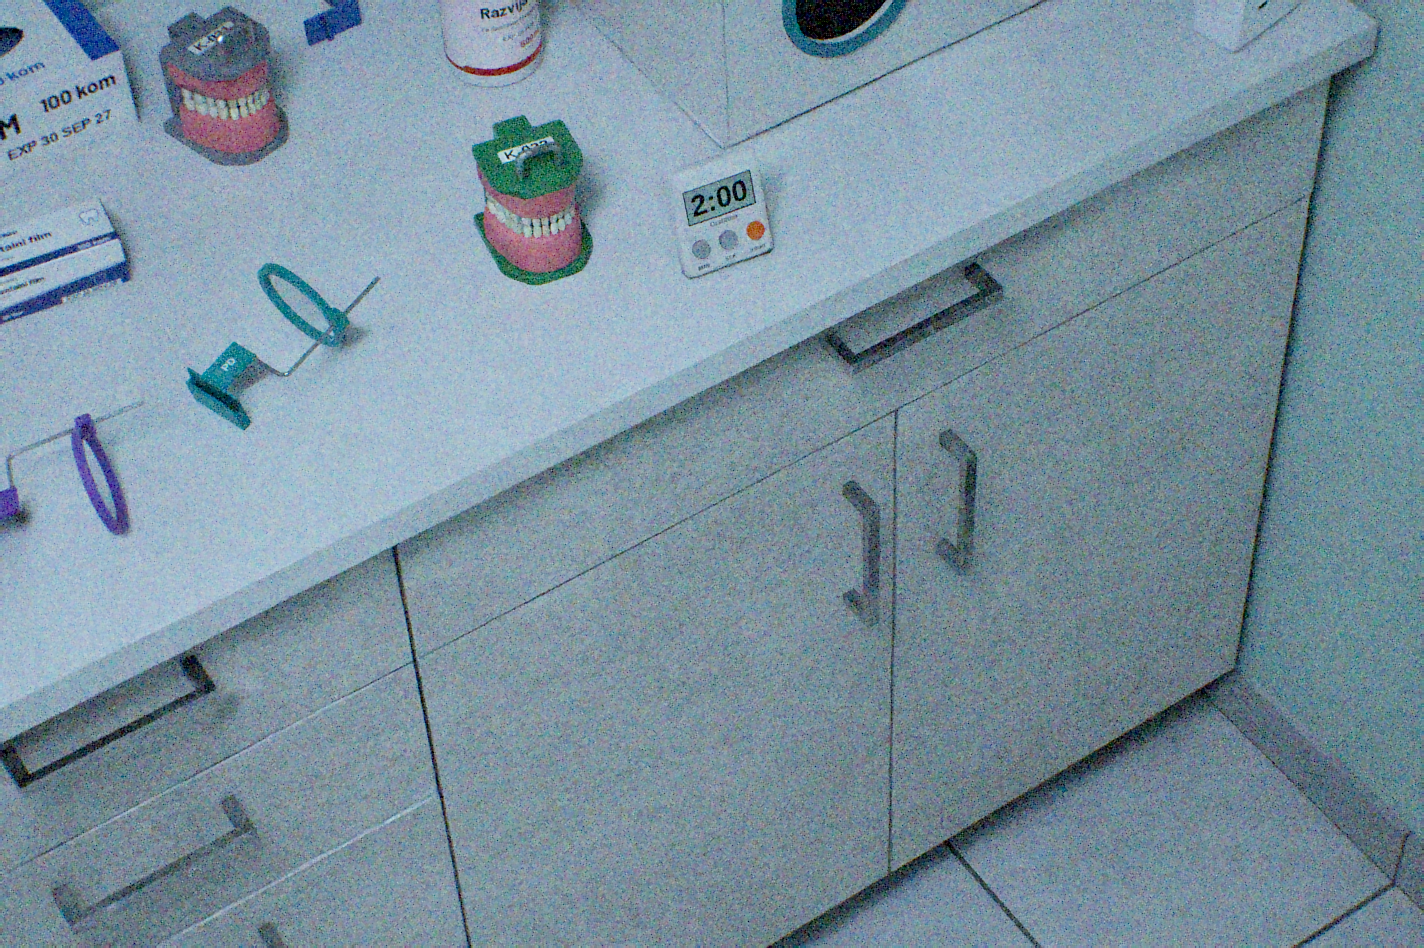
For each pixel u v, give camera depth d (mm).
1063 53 2045
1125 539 2377
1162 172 2064
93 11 2120
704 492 1977
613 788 2149
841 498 2086
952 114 2000
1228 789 2681
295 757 1892
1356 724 2549
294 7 2113
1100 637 2460
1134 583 2435
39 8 2007
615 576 1980
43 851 1798
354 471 1774
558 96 2029
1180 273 2167
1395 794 2543
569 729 2065
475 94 2034
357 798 1963
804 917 2460
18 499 1717
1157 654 2544
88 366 1849
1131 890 2604
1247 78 2018
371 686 1893
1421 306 2183
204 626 1711
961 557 2172
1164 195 2084
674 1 1935
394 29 2090
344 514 1749
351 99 2034
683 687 2119
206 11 2113
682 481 1953
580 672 2028
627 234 1922
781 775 2285
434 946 2137
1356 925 2569
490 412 1807
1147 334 2194
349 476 1771
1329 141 2192
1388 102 2106
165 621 1692
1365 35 2057
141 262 1918
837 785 2349
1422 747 2468
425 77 2049
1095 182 1972
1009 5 2061
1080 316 2122
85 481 1690
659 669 2085
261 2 2119
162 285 1902
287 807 1922
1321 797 2644
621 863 2224
